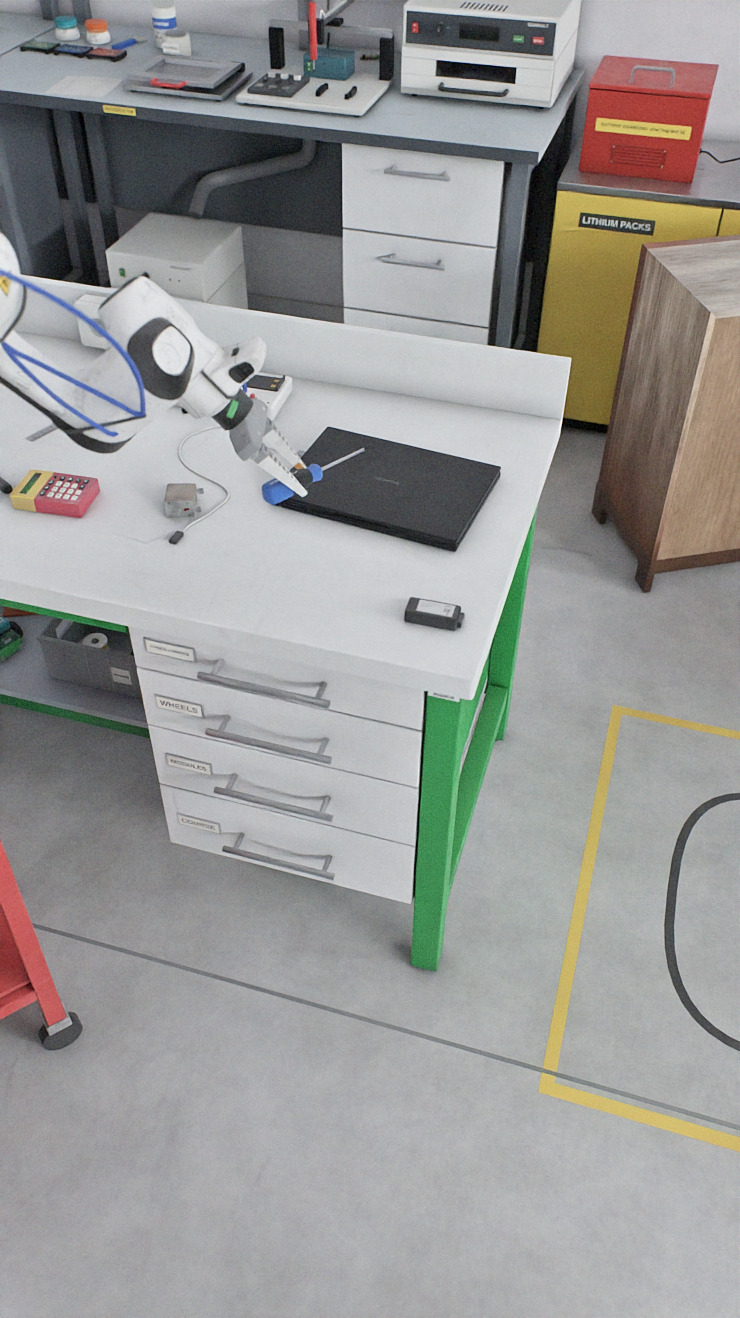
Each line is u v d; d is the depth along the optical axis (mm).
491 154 2611
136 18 3339
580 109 3144
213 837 1898
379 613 1509
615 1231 1677
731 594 2797
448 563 1592
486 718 2218
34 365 1268
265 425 1463
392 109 2794
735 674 2580
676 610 2749
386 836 1748
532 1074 1856
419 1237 1667
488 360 1853
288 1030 1910
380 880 1837
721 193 2795
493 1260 1645
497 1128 1789
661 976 1995
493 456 1802
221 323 1958
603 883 2142
